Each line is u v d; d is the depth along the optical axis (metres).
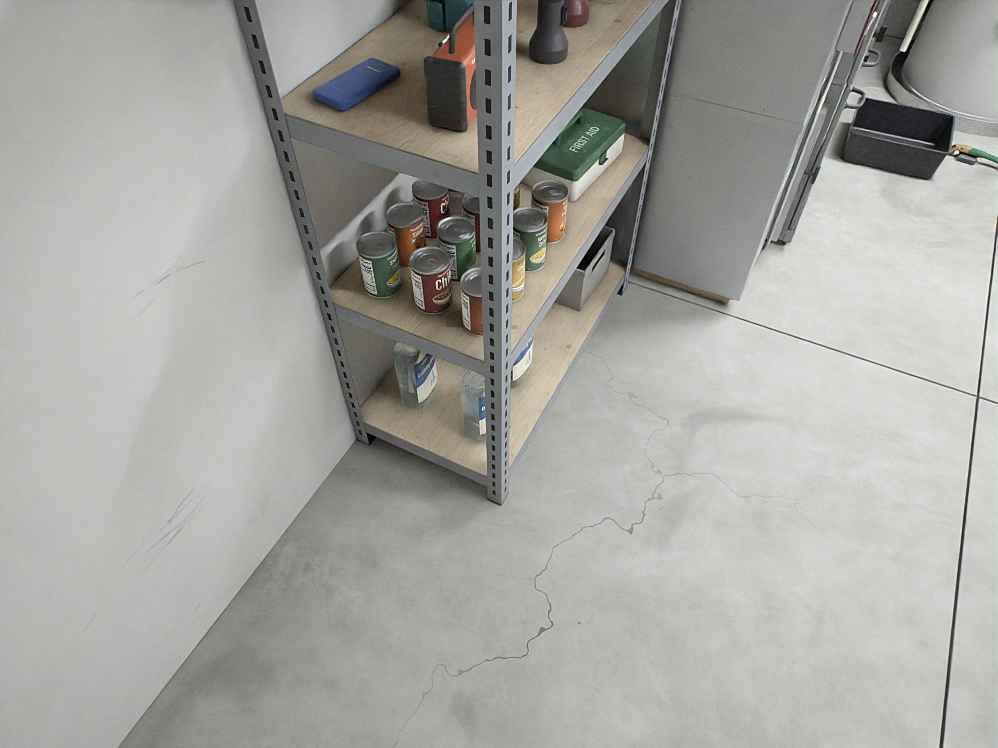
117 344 1.032
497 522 1.687
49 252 0.886
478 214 1.444
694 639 1.512
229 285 1.200
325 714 1.421
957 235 2.345
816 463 1.789
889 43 3.180
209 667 1.479
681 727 1.403
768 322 2.100
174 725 1.410
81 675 1.218
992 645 1.504
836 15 1.462
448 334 1.376
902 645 1.504
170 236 1.049
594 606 1.557
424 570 1.611
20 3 0.758
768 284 2.203
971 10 2.531
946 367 1.987
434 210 1.494
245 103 1.089
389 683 1.457
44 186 0.851
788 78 1.588
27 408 0.937
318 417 1.626
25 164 0.822
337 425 1.723
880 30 1.990
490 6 0.824
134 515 1.193
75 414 1.010
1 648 1.042
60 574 1.093
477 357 1.339
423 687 1.452
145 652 1.356
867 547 1.644
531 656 1.490
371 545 1.651
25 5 0.763
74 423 1.014
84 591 1.152
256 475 1.481
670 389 1.941
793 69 1.571
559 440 1.835
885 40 3.198
